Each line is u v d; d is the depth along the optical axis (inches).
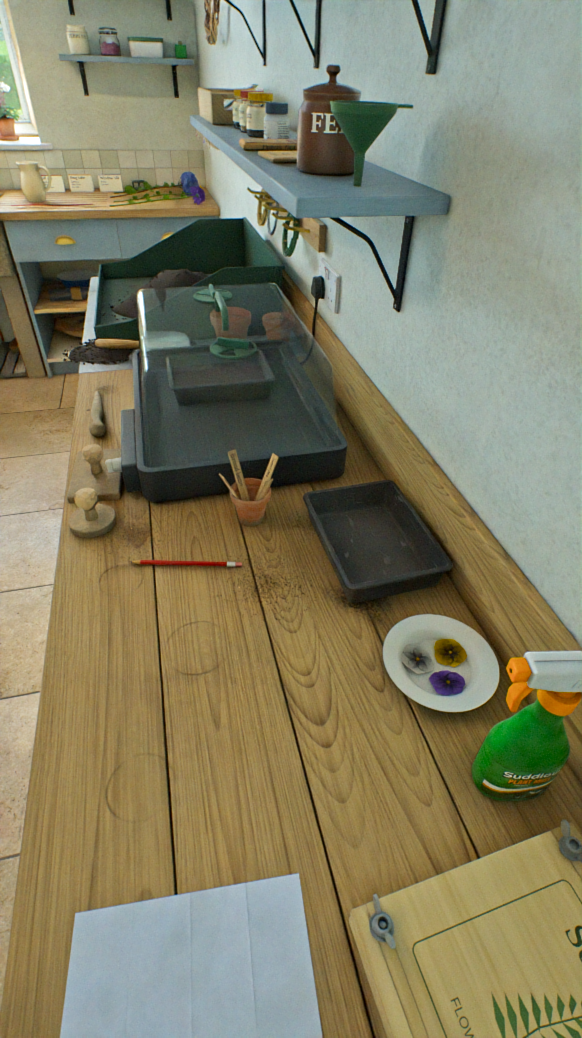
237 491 36.11
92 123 117.83
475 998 17.10
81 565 33.14
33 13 105.17
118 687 26.77
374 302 40.92
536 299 23.60
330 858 21.25
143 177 125.90
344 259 45.88
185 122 121.72
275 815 22.41
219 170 106.64
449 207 29.24
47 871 20.64
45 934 19.16
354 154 32.25
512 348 25.67
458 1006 16.94
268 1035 17.30
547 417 23.95
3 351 135.00
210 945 19.02
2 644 69.77
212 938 19.17
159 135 122.05
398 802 22.94
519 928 18.53
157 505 37.81
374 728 25.48
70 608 30.53
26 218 105.52
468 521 30.17
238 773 23.69
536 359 24.13
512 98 23.34
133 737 24.82
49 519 88.88
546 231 22.45
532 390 24.68
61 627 29.49
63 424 111.99
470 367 29.39
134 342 55.59
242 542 35.13
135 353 50.23
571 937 18.37
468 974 17.55
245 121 50.47
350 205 27.80
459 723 25.80
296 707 26.21
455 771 24.02
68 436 108.50
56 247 110.58
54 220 107.58
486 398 28.32
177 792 23.01
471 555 30.34
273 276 58.18
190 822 22.11
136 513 37.08
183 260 76.47
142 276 76.48
